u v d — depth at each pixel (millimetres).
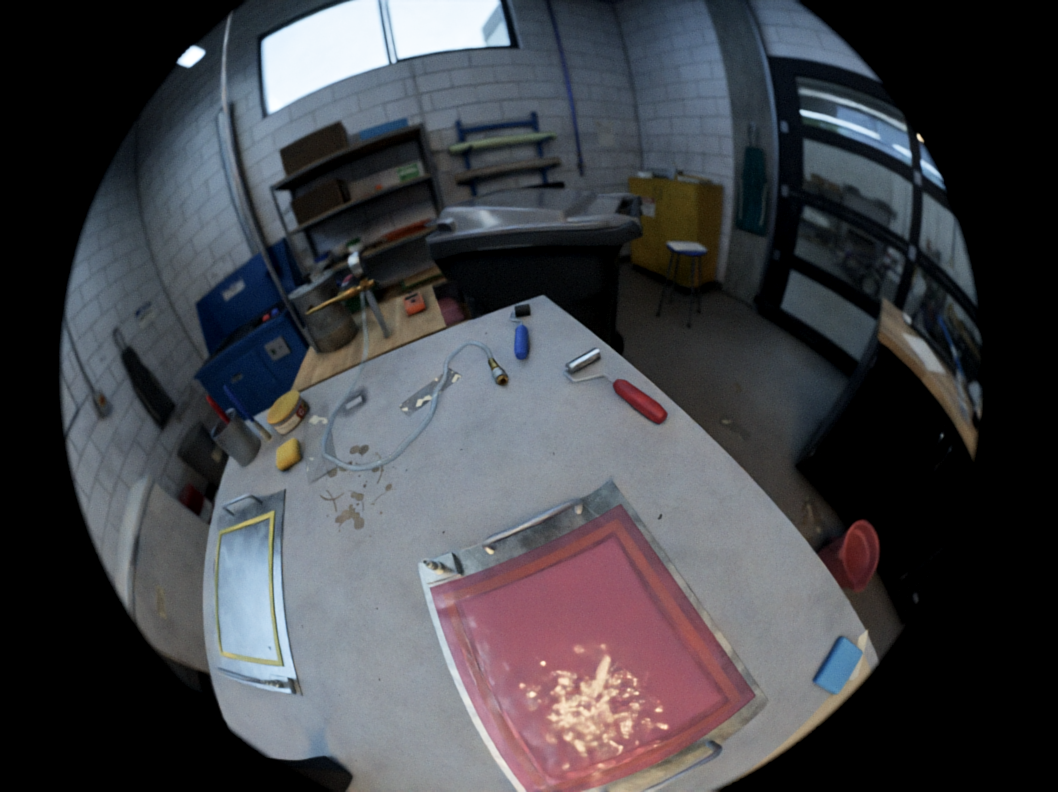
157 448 819
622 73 1755
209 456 1234
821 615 99
